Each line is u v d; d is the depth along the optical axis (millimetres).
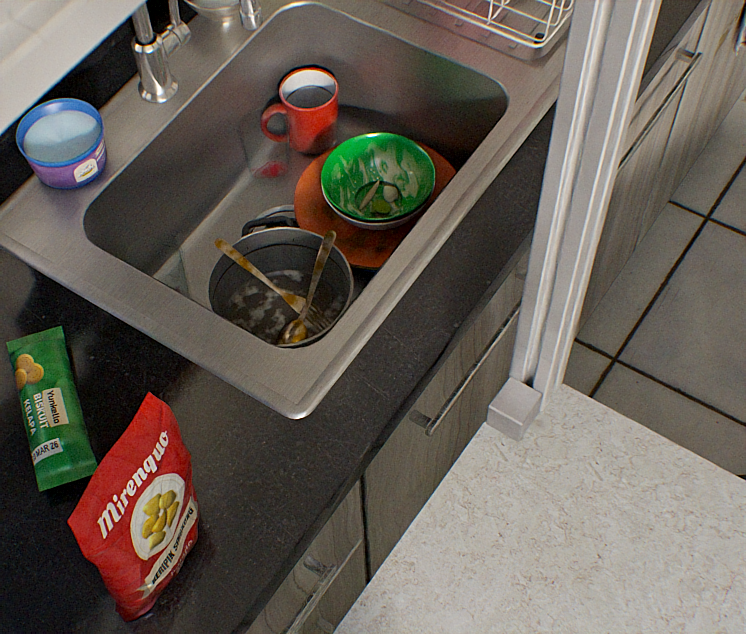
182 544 1040
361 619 964
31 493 1133
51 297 1259
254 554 1081
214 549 1086
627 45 659
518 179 1298
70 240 1297
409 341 1194
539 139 1328
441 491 1021
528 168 1306
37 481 1114
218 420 1161
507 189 1292
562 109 732
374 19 1452
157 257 1494
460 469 1031
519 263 1381
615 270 2030
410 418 1288
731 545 974
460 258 1246
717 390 2031
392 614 964
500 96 1389
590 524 993
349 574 1422
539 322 957
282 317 1448
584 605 956
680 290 2149
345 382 1173
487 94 1409
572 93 716
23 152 1295
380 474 1307
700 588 956
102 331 1230
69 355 1217
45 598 1073
